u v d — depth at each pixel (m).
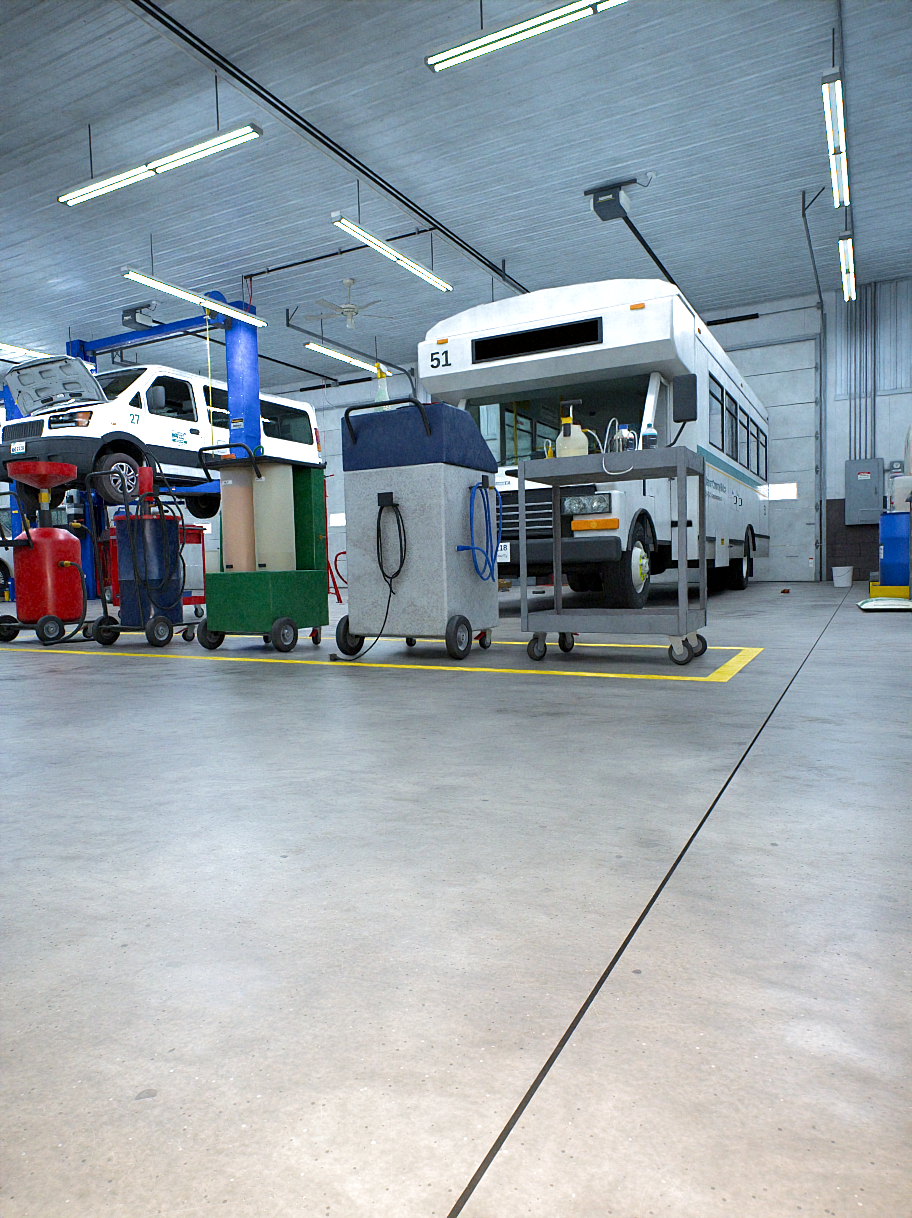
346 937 0.899
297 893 1.025
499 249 10.596
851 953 0.832
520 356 6.998
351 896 1.011
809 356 12.778
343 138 7.773
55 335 13.877
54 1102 0.631
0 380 16.900
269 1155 0.567
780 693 2.427
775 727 1.945
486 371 7.204
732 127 7.765
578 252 10.783
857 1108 0.599
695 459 3.226
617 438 3.445
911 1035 0.688
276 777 1.602
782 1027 0.705
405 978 0.806
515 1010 0.743
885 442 12.397
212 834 1.265
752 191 9.100
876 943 0.852
